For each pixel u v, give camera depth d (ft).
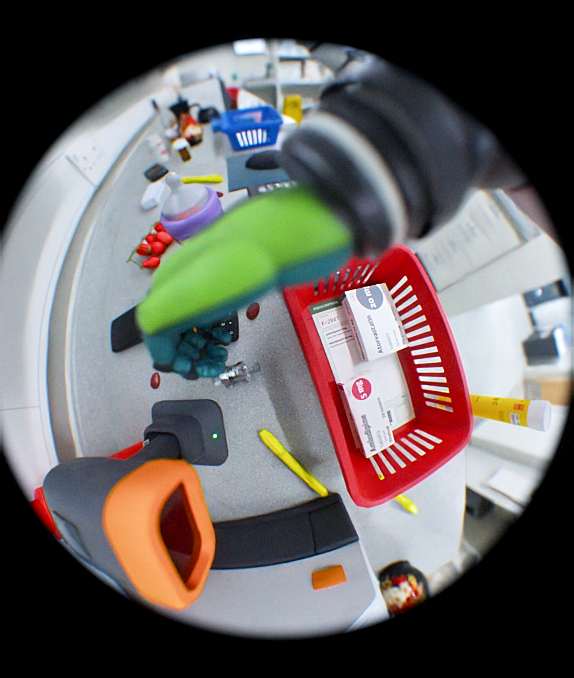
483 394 3.194
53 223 0.354
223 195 0.881
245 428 0.639
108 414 0.644
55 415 0.380
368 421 0.550
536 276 1.011
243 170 0.935
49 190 0.279
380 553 0.461
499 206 1.215
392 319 0.609
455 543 0.396
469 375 3.349
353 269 0.565
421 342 0.672
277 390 0.664
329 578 0.204
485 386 3.233
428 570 0.367
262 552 0.345
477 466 1.999
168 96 1.359
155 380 0.658
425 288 0.478
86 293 0.642
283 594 0.187
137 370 0.699
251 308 0.694
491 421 2.558
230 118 0.989
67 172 0.340
